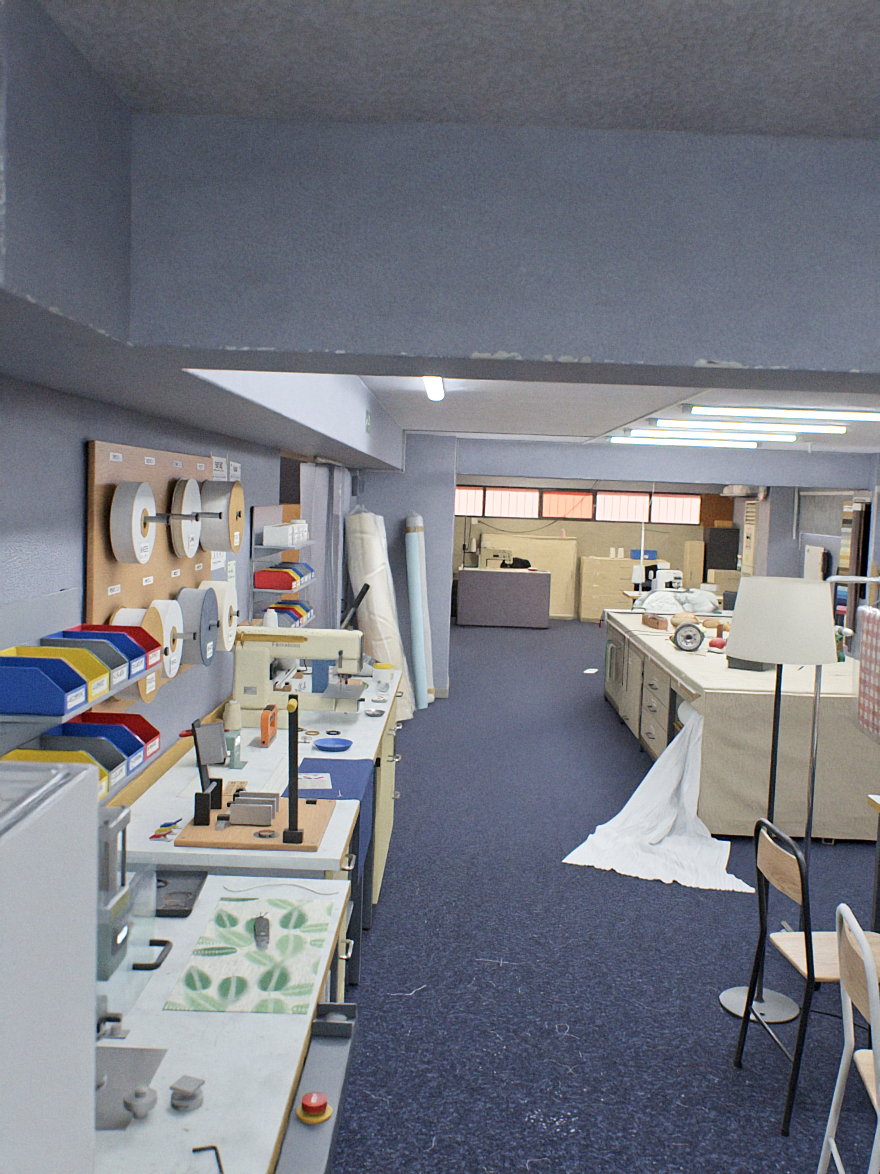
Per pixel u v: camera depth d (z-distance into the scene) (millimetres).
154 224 1610
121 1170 1522
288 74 1428
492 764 7504
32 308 1311
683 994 4090
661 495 16902
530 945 4487
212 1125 1638
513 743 8170
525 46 1312
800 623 3735
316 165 1602
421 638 9449
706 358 1618
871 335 1613
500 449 10242
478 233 1607
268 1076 1780
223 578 4339
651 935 4637
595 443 10209
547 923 4726
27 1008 941
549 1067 3529
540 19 1236
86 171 1416
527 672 11532
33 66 1233
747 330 1614
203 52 1366
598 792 6884
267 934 2321
